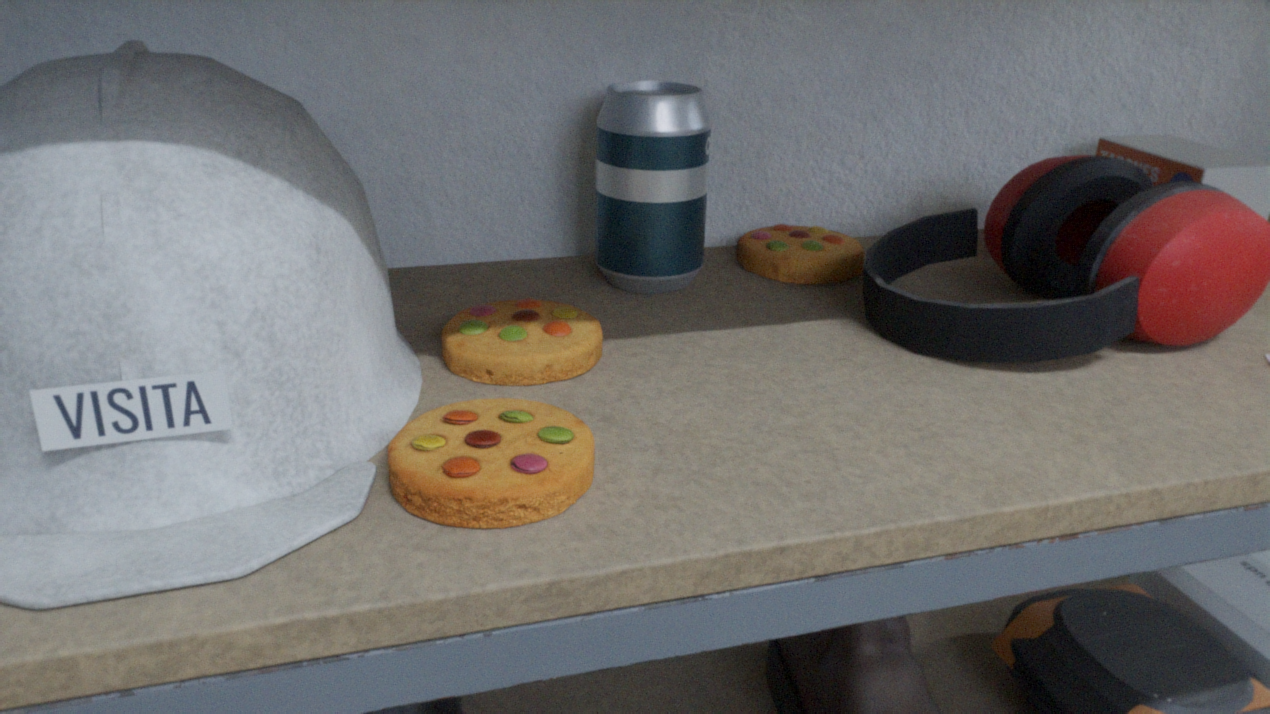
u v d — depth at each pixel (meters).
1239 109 0.762
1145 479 0.400
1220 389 0.481
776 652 0.744
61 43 0.528
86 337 0.331
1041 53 0.695
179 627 0.304
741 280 0.612
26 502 0.345
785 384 0.475
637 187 0.554
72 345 0.330
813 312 0.564
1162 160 0.646
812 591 0.368
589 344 0.480
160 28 0.538
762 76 0.644
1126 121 0.737
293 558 0.338
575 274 0.615
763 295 0.588
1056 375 0.492
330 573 0.331
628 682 0.769
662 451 0.412
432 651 0.330
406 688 0.333
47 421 0.330
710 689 0.764
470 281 0.599
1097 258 0.510
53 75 0.368
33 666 0.291
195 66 0.395
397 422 0.425
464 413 0.397
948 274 0.632
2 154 0.338
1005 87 0.697
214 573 0.322
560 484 0.362
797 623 0.372
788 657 0.726
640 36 0.612
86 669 0.296
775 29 0.634
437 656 0.332
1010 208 0.575
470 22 0.581
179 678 0.306
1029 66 0.696
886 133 0.685
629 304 0.569
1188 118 0.752
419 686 0.334
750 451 0.414
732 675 0.779
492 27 0.585
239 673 0.313
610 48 0.610
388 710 0.560
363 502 0.364
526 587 0.330
